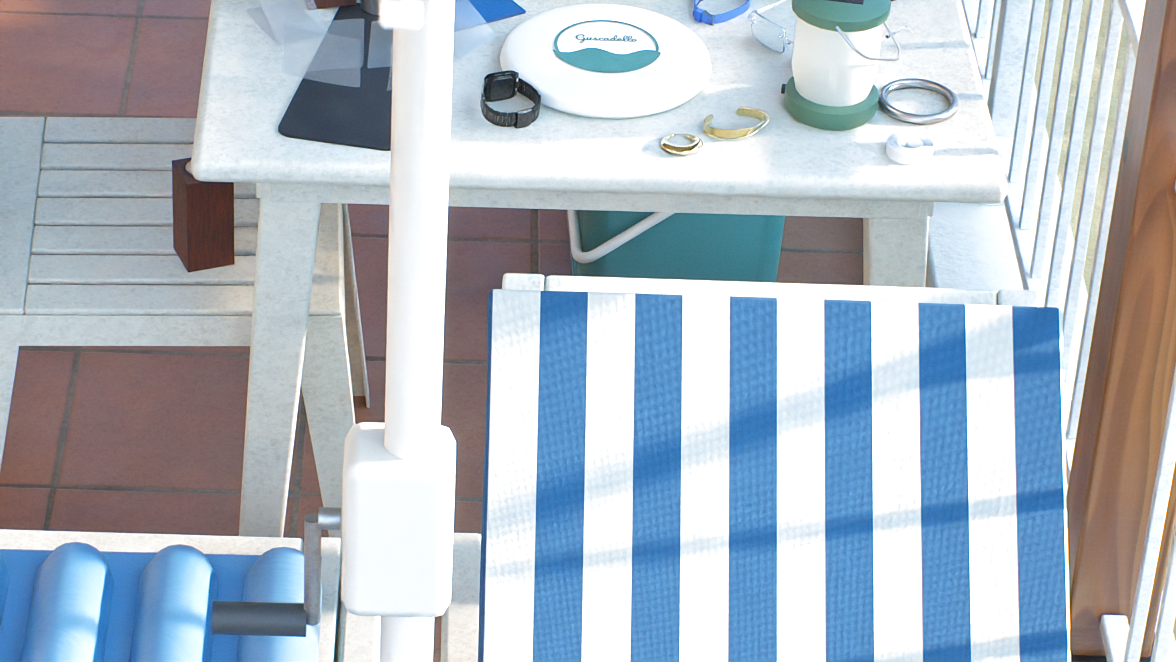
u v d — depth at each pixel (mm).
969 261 4539
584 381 3258
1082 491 3695
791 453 3247
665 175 3586
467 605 3617
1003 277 4511
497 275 4730
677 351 3272
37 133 4129
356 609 2363
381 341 4584
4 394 3866
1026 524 3238
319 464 3938
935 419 3264
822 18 3597
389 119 3642
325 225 3992
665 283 3340
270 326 3745
